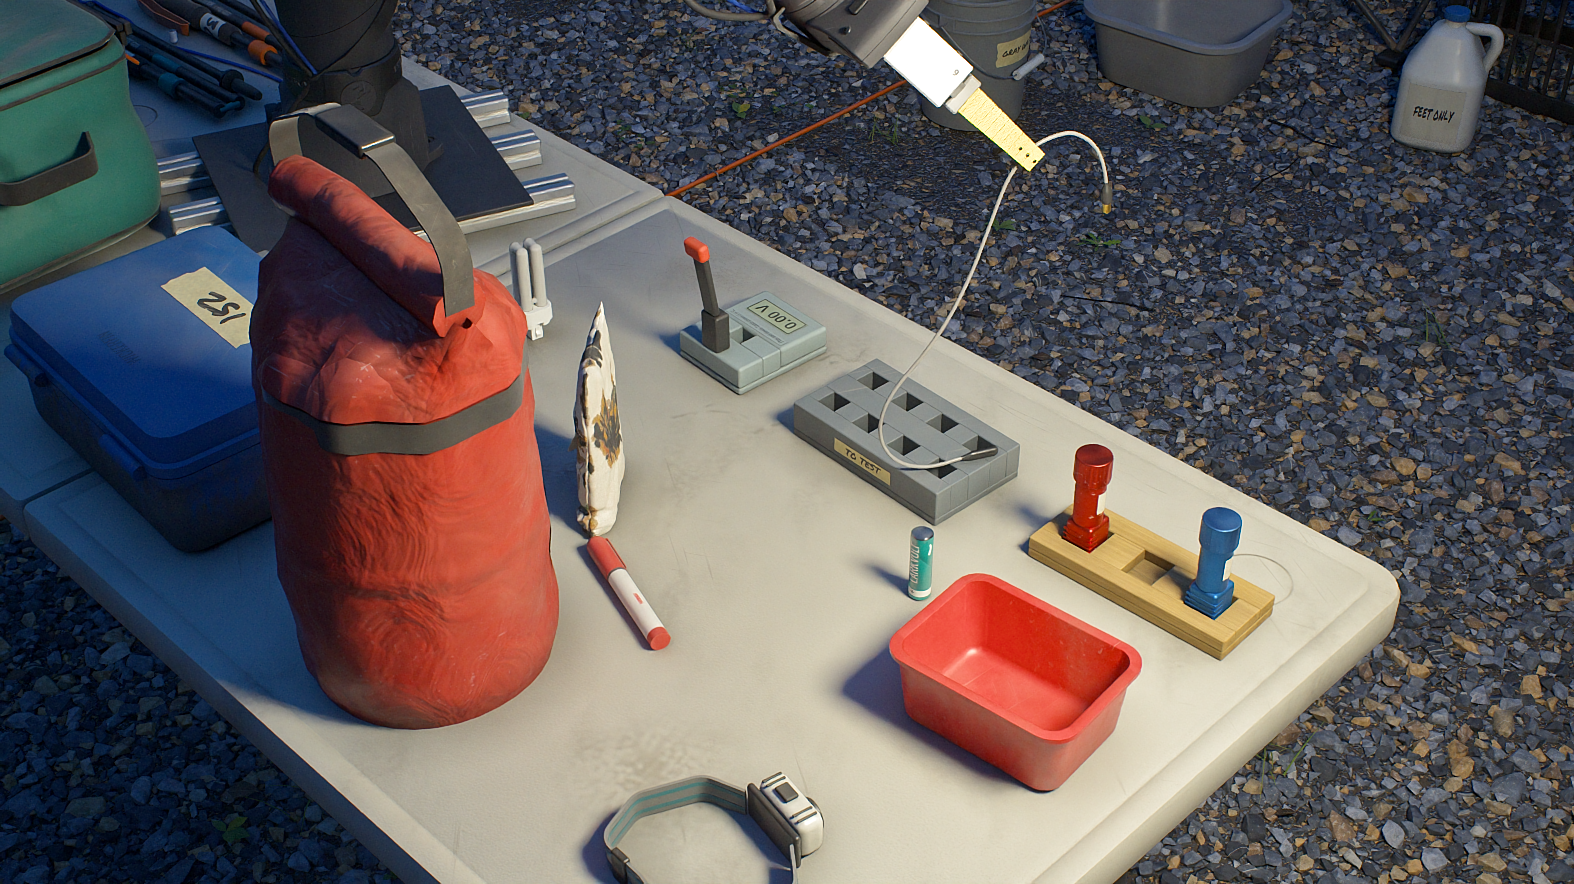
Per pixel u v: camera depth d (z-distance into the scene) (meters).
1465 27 3.634
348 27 1.965
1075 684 1.503
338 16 1.955
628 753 1.473
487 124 2.261
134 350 1.676
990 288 3.367
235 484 1.643
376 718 1.490
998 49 3.701
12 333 1.747
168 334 1.695
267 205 2.052
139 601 1.613
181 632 1.582
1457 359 3.190
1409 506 2.896
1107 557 1.619
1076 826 1.413
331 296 1.342
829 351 1.896
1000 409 1.819
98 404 1.642
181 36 2.458
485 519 1.399
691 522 1.690
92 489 1.731
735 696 1.521
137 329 1.702
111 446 1.623
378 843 1.428
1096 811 1.425
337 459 1.339
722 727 1.494
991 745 1.442
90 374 1.650
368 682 1.459
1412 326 3.249
